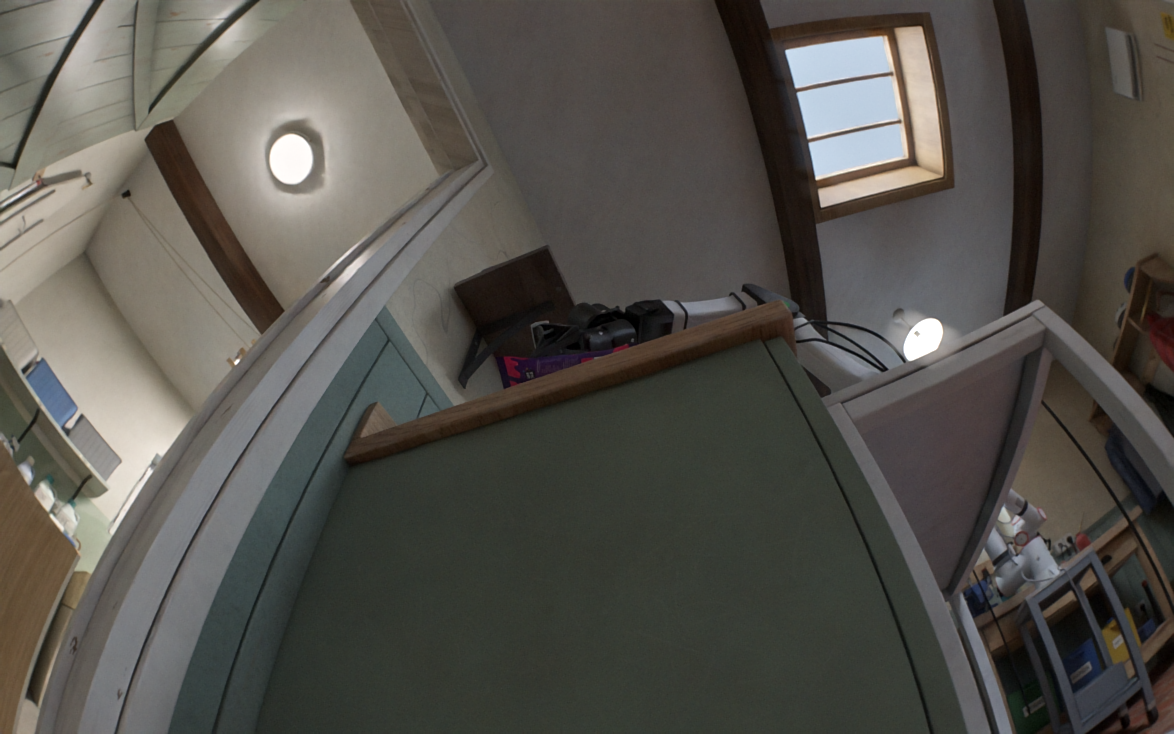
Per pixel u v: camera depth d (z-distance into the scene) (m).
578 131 1.677
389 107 1.571
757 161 1.730
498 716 0.216
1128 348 1.433
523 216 1.744
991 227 1.790
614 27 1.409
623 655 0.225
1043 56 1.093
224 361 2.335
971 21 1.130
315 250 1.948
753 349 0.380
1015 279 1.892
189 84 0.907
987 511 0.559
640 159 1.748
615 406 0.394
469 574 0.309
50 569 0.491
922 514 0.566
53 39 0.218
